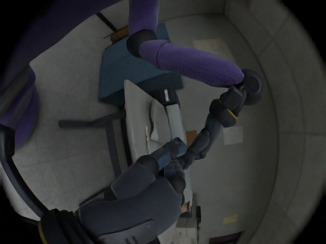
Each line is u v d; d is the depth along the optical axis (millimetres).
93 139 948
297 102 421
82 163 743
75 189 571
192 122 1217
